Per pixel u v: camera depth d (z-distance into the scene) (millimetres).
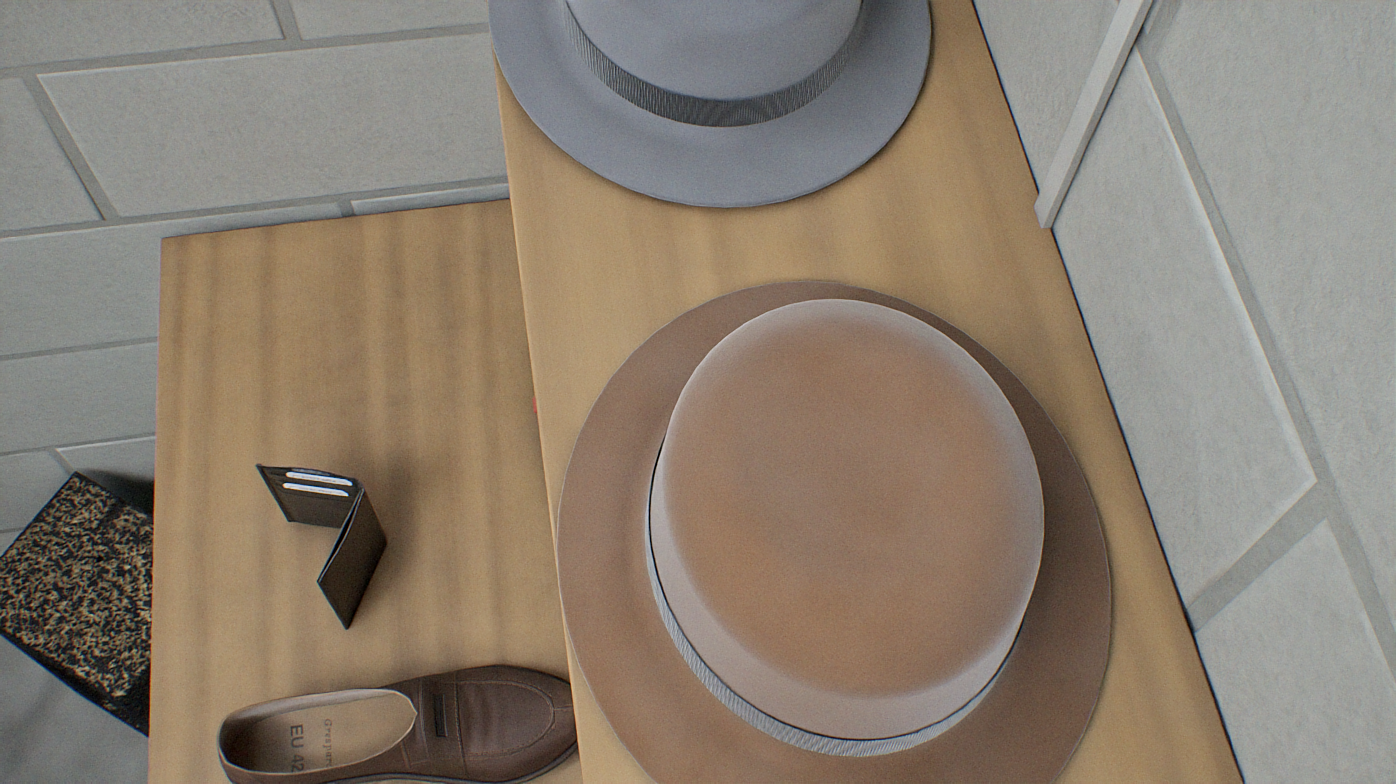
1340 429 524
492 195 1439
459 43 1236
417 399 1295
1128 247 689
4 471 1771
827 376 614
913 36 834
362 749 1116
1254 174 561
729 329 729
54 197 1322
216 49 1193
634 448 692
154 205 1358
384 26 1200
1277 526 584
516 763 1109
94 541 1728
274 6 1161
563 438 703
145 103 1233
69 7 1122
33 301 1461
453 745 1093
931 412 608
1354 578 532
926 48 830
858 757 617
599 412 702
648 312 741
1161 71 630
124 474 1831
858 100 808
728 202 769
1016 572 581
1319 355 531
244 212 1395
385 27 1201
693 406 611
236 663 1167
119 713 1970
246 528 1226
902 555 575
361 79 1255
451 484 1255
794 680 567
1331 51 498
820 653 560
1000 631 575
